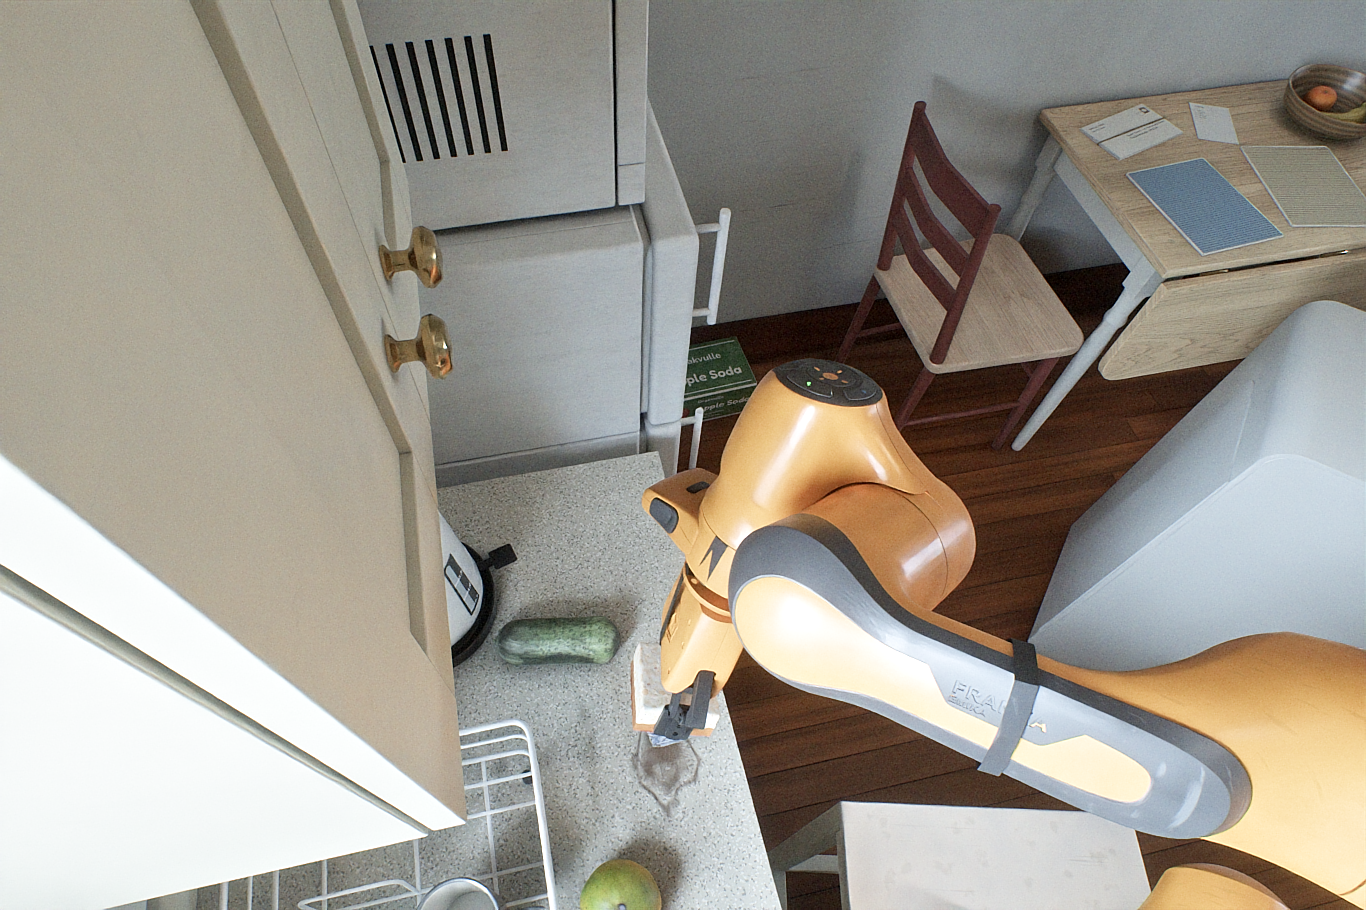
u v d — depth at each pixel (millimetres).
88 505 116
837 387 474
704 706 608
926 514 458
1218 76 1826
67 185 126
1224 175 1672
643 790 845
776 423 480
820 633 400
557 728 878
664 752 866
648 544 999
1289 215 1604
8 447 101
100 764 200
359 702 238
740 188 1806
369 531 324
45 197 119
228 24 229
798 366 492
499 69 666
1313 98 1753
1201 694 342
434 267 428
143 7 189
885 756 1756
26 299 110
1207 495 1275
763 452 492
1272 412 1215
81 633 142
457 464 1074
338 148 362
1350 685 335
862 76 1626
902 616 386
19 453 103
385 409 389
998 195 2002
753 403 499
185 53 211
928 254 1947
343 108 441
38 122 121
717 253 897
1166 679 351
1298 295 1649
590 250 803
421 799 321
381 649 277
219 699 190
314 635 208
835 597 395
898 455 472
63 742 182
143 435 136
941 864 972
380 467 368
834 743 1769
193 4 222
